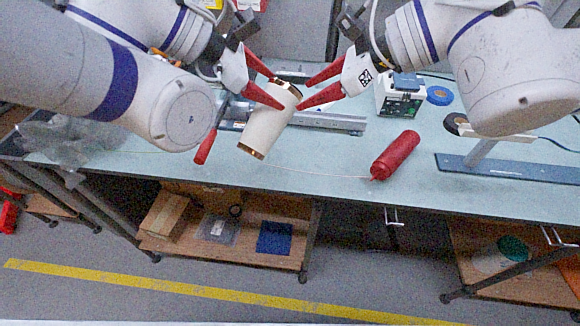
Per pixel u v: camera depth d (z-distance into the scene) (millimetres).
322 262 1410
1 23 166
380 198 622
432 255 1445
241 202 1343
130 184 1235
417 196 627
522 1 273
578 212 607
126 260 1398
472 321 1247
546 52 258
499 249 1031
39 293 1291
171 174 655
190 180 647
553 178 656
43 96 205
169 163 677
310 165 681
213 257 1179
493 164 681
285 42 952
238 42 439
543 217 597
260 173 662
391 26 374
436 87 878
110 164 672
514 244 1034
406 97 724
